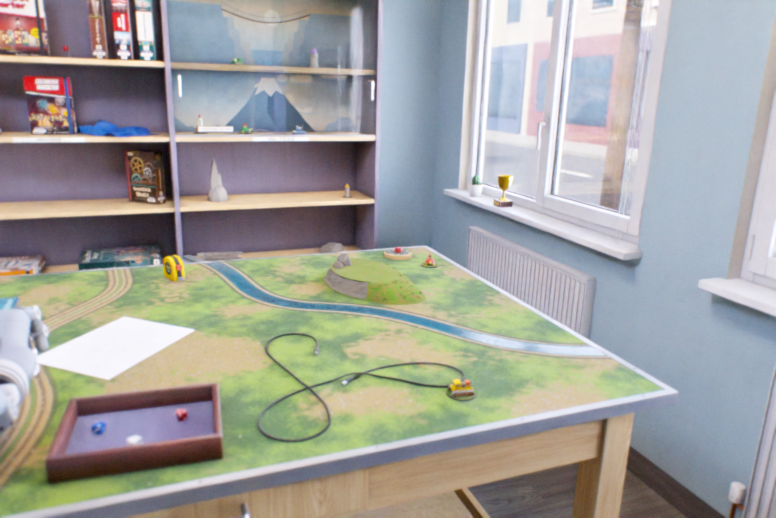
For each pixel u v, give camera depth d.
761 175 1.892
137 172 3.170
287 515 1.004
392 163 3.861
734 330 1.959
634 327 2.378
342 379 1.225
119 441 0.976
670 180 2.160
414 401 1.145
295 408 1.109
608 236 2.540
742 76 1.869
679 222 2.136
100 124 3.082
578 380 1.247
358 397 1.155
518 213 2.982
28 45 2.839
